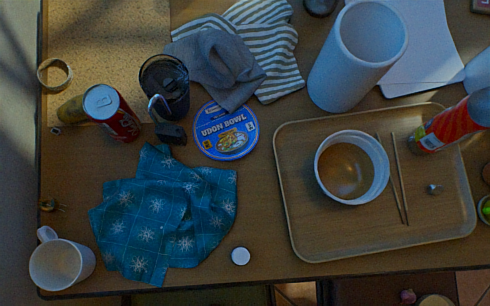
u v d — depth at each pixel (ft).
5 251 1.720
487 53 1.846
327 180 1.853
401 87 1.960
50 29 1.898
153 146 1.816
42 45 1.891
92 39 1.906
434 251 1.879
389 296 2.667
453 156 1.929
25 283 1.876
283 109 1.931
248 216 1.839
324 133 1.914
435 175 1.923
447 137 1.627
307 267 1.824
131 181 1.752
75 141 1.833
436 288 2.691
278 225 1.843
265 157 1.888
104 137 1.846
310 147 1.898
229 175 1.815
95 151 1.833
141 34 1.928
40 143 1.820
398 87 1.959
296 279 1.813
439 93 2.006
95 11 1.928
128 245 1.712
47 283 1.554
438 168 1.930
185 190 1.673
